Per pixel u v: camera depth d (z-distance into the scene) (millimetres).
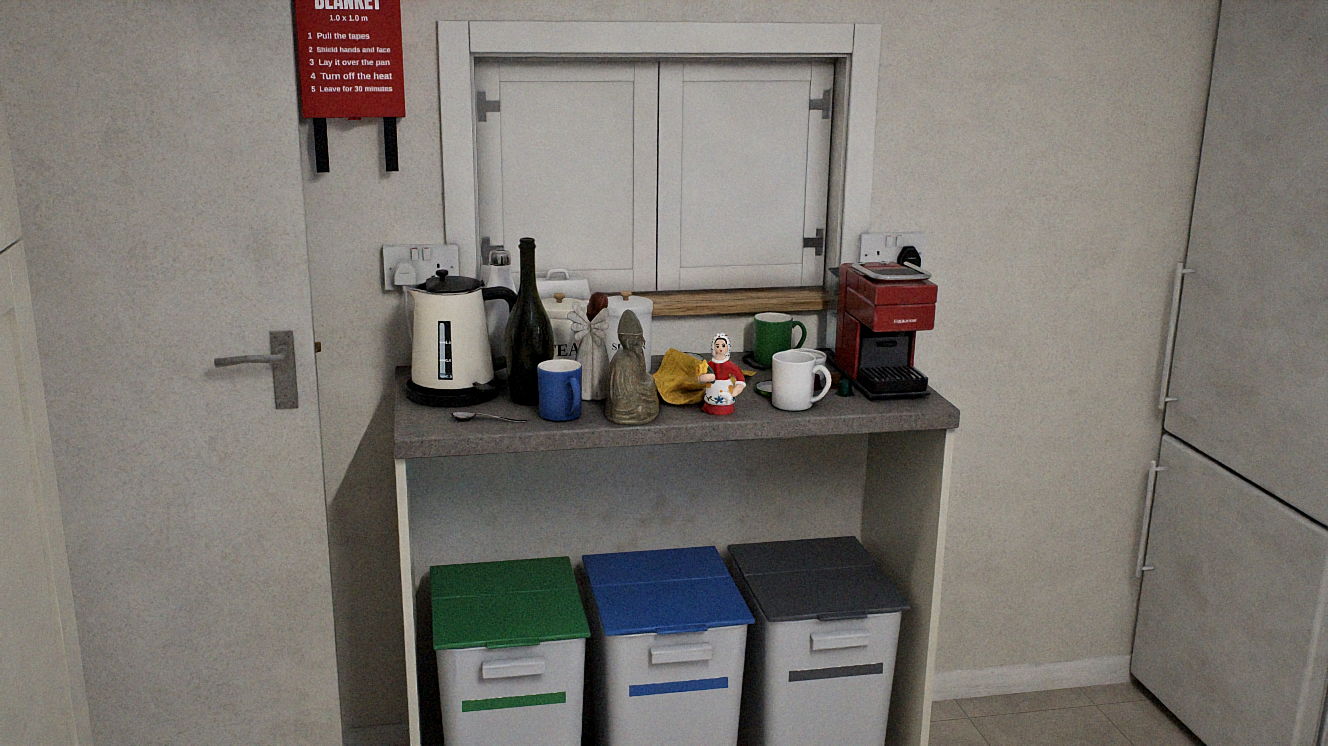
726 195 2744
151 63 2225
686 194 2727
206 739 2623
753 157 2731
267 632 2579
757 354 2678
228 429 2441
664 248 2750
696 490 2857
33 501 1427
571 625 2478
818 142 2745
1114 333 2941
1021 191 2793
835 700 2618
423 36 2461
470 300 2377
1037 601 3120
